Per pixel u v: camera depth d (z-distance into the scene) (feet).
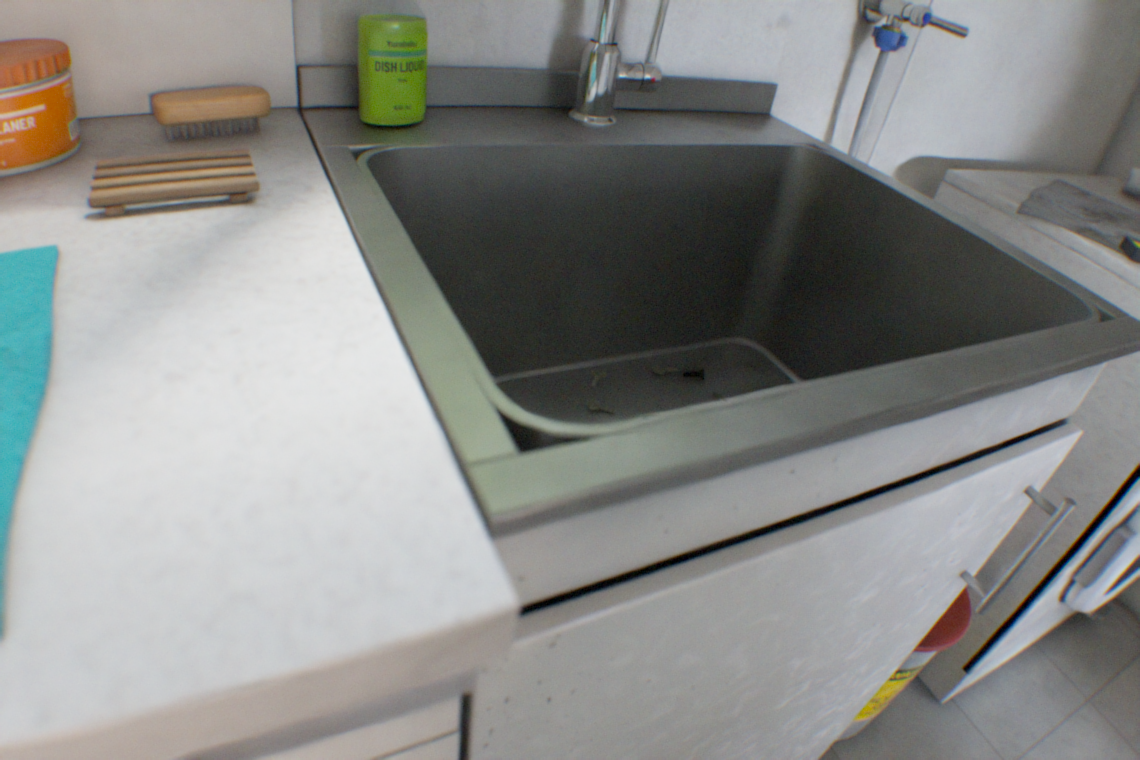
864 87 3.078
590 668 1.307
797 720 2.448
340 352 1.072
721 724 1.993
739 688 1.838
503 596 0.754
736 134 2.515
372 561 0.765
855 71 2.995
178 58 1.814
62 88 1.466
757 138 2.516
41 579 0.669
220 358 1.016
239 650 0.652
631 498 0.956
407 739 1.111
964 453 1.683
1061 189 3.473
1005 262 1.964
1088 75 3.795
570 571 1.162
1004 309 1.986
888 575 1.821
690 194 2.437
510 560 1.061
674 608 1.307
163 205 1.405
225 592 0.702
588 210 2.280
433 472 0.891
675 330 2.788
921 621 2.380
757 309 2.892
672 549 1.279
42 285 1.070
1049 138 4.003
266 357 1.035
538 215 2.204
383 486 0.859
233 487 0.819
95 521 0.742
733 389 2.668
